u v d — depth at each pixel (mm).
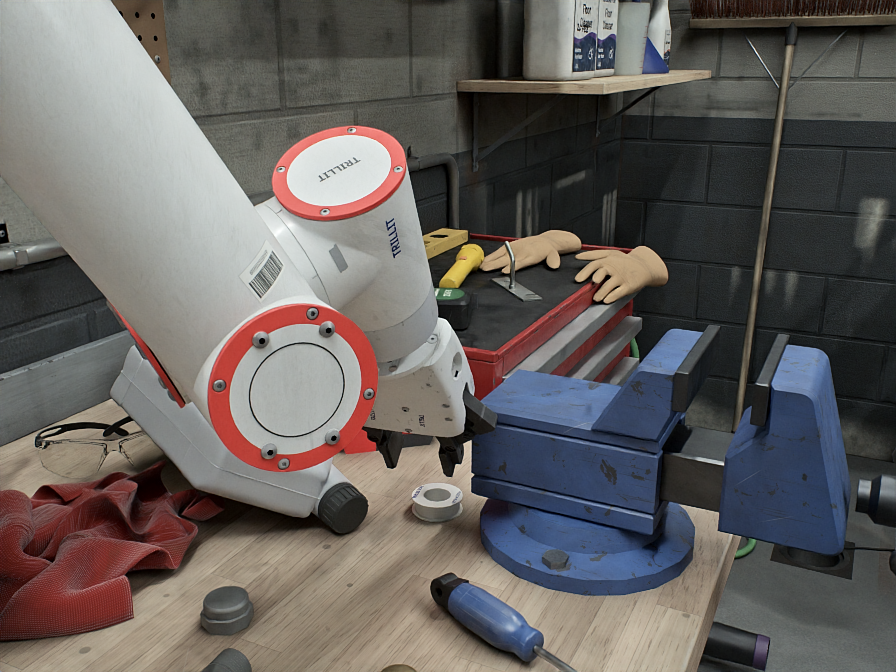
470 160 1970
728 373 3101
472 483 767
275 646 640
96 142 333
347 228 495
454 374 650
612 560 711
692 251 3036
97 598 659
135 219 348
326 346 396
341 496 773
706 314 3076
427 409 654
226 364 375
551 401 748
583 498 724
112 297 375
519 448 736
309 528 797
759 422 625
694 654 652
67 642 646
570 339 1291
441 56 1781
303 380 395
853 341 2889
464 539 779
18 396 971
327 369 399
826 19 2607
